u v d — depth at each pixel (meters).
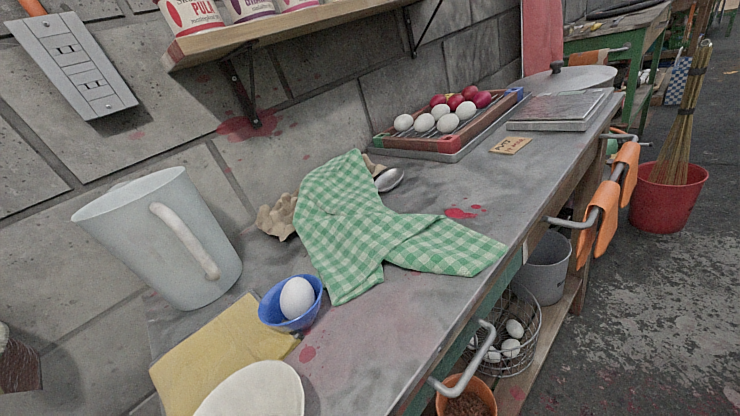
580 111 0.564
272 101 0.608
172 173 0.441
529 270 0.828
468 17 1.005
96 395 0.507
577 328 1.008
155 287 0.402
